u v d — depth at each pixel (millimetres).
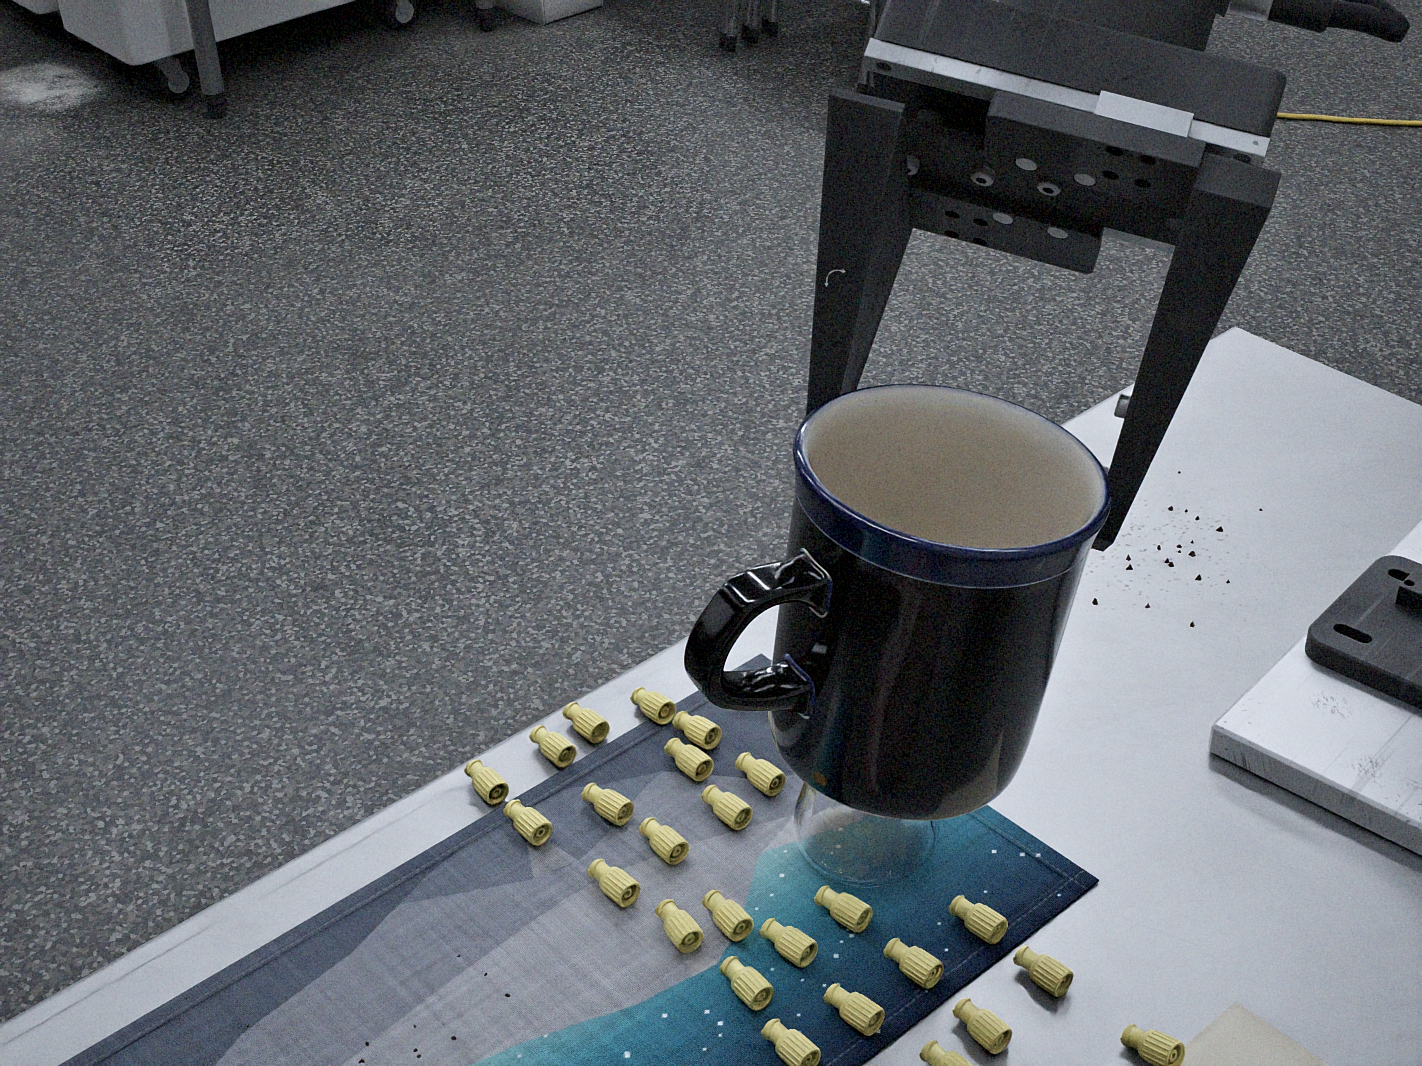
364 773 2057
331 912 673
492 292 2958
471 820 712
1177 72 457
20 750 2104
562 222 3153
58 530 2456
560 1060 617
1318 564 828
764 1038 618
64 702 2170
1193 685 764
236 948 663
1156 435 476
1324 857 683
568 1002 637
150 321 2915
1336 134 3359
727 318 2867
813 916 665
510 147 3411
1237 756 720
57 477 2560
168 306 2953
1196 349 464
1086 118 451
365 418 2661
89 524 2465
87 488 2536
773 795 714
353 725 2123
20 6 3995
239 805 2021
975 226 514
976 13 468
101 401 2722
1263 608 804
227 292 2985
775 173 3287
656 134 3439
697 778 720
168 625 2283
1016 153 468
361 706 2150
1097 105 452
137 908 1902
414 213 3199
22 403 2724
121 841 1981
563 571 2350
